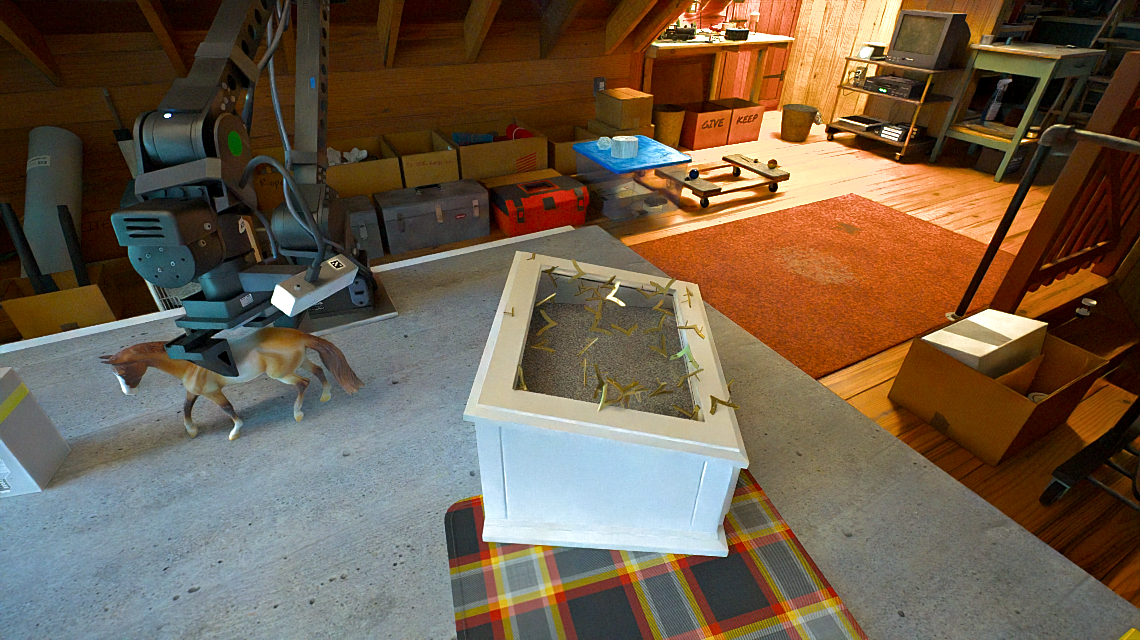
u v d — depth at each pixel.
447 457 0.619
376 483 0.587
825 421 0.679
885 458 0.630
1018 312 2.230
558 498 0.510
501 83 3.221
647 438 0.458
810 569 0.509
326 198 0.751
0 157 2.343
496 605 0.475
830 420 0.681
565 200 2.746
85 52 2.308
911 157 4.025
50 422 0.591
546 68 3.307
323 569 0.504
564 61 3.339
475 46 2.912
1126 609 0.486
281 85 2.701
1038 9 5.352
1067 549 1.320
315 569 0.503
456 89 3.114
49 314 1.897
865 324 2.124
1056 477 1.375
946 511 0.570
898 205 3.209
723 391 0.531
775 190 3.322
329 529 0.539
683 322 0.621
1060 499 1.445
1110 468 1.538
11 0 2.008
